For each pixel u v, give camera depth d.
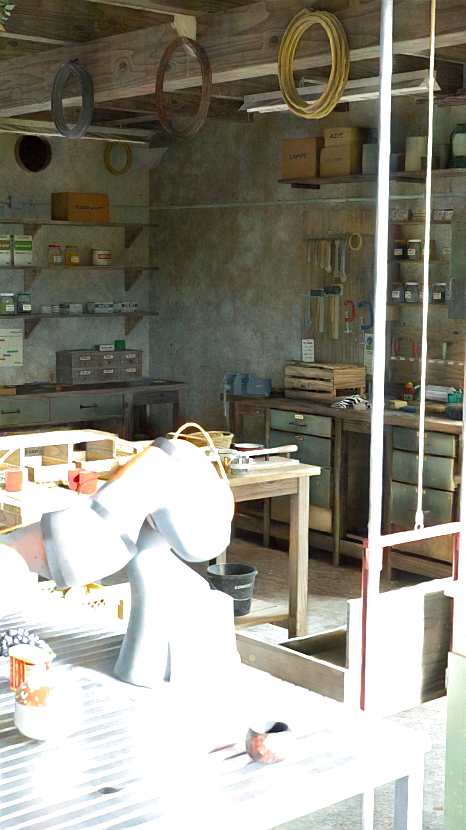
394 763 2.324
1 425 7.844
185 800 2.079
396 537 3.114
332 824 3.744
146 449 2.221
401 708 3.222
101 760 2.241
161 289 9.042
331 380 6.987
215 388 8.650
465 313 6.631
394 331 7.344
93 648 2.888
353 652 3.084
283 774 2.188
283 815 2.144
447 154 6.828
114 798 2.083
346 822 3.759
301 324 7.896
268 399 7.212
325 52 4.144
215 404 8.662
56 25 5.180
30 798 2.091
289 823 3.748
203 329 8.705
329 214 7.638
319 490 6.976
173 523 2.188
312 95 6.032
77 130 5.195
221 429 8.631
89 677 2.673
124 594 5.340
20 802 2.064
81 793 2.108
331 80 4.049
